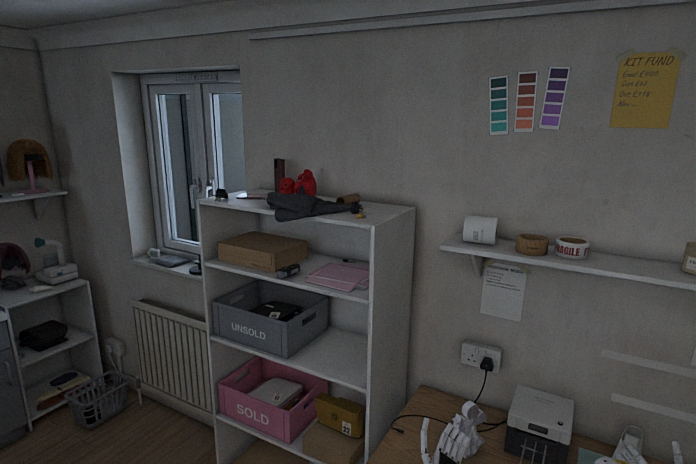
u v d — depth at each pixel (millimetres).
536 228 1498
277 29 1820
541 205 1474
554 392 1593
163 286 2579
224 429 2059
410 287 1749
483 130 1511
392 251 1529
